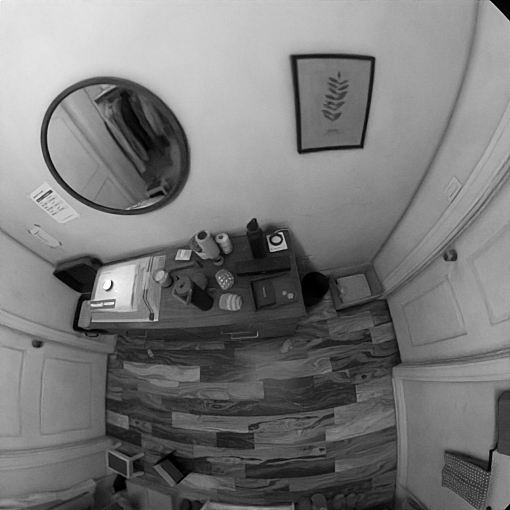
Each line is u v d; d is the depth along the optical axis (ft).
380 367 4.043
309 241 4.036
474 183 1.312
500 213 1.107
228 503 2.932
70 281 4.612
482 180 1.166
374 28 0.762
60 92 1.096
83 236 3.327
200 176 2.504
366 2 0.547
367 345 4.430
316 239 3.979
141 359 5.626
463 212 1.645
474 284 1.725
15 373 2.428
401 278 3.594
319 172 2.494
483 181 1.155
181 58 1.183
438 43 0.583
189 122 1.813
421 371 2.694
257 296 2.870
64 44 0.679
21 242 3.123
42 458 1.827
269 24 0.931
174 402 4.780
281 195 2.890
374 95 1.420
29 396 2.547
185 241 3.807
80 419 3.753
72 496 1.621
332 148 2.069
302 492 2.823
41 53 0.625
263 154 2.254
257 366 4.899
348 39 0.946
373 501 2.064
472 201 1.433
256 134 2.005
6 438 1.362
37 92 0.958
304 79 1.369
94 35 0.740
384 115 1.608
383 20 0.652
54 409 3.091
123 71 1.165
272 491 3.002
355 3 0.593
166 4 0.685
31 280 3.406
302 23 0.892
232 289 3.079
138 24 0.793
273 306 2.721
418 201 2.669
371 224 3.545
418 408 2.546
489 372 1.058
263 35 1.031
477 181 1.251
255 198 2.931
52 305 3.959
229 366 5.050
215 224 3.422
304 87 1.445
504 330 1.060
